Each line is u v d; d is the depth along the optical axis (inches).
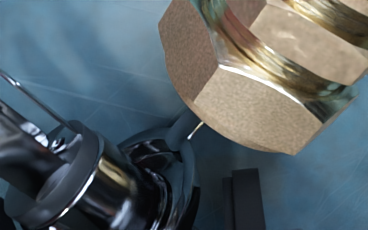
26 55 4.87
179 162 4.58
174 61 3.65
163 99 4.89
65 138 4.11
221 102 3.41
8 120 3.58
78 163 3.83
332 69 3.22
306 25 3.08
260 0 3.09
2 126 3.58
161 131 4.71
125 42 4.71
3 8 4.72
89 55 4.80
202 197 5.25
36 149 3.70
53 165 3.78
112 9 4.61
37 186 3.77
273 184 5.10
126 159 4.21
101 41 4.74
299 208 5.17
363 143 4.83
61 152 4.02
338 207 5.11
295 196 5.12
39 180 3.76
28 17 4.73
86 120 5.06
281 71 3.38
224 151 5.02
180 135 4.53
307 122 3.41
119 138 5.10
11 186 4.28
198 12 3.49
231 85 3.33
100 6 4.61
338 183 5.01
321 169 4.98
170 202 4.29
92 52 4.79
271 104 3.37
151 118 4.97
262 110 3.40
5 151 3.62
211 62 3.32
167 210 4.23
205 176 5.15
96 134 4.20
